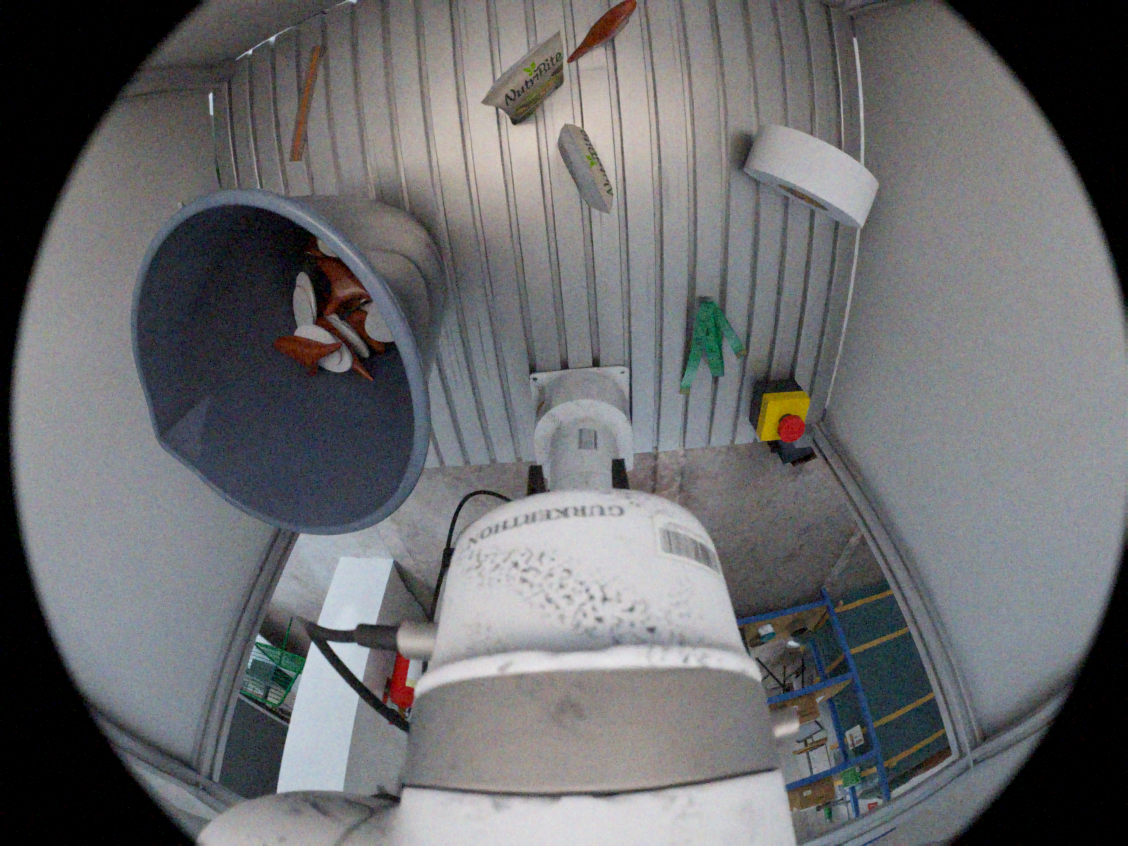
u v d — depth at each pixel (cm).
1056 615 13.4
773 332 53.8
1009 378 22.4
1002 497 23.6
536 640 7.2
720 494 171.4
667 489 168.3
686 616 7.7
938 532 33.4
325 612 166.3
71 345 16.2
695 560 9.2
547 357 54.5
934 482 34.7
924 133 24.5
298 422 41.3
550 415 50.6
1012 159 14.3
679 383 57.1
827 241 44.6
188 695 24.7
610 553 8.8
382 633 9.5
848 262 46.0
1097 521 10.7
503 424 60.4
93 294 18.4
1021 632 17.4
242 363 37.0
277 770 176.9
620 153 40.6
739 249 46.0
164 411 26.6
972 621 25.1
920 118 24.0
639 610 7.7
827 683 177.2
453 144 38.2
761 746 5.0
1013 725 13.0
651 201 42.9
